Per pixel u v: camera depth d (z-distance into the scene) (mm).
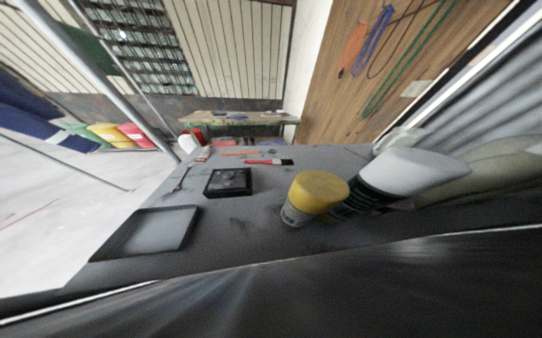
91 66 314
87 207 1061
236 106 1995
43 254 758
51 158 788
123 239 217
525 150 166
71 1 960
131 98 1722
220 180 308
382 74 781
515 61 409
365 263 259
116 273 180
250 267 505
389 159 116
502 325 56
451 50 512
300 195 124
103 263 190
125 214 1016
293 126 2532
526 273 106
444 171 91
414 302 86
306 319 90
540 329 56
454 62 518
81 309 215
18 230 876
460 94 510
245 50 1499
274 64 1647
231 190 288
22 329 161
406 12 624
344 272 220
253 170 430
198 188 342
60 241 824
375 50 809
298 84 1887
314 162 496
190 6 1194
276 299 146
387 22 684
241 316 100
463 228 264
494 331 56
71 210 1030
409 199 236
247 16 1286
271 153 554
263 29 1375
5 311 183
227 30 1349
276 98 2021
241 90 1806
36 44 1269
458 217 289
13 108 649
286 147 623
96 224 934
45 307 218
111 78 1561
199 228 243
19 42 1245
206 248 213
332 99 1271
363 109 934
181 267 189
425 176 99
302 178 132
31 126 699
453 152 554
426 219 281
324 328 75
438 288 109
